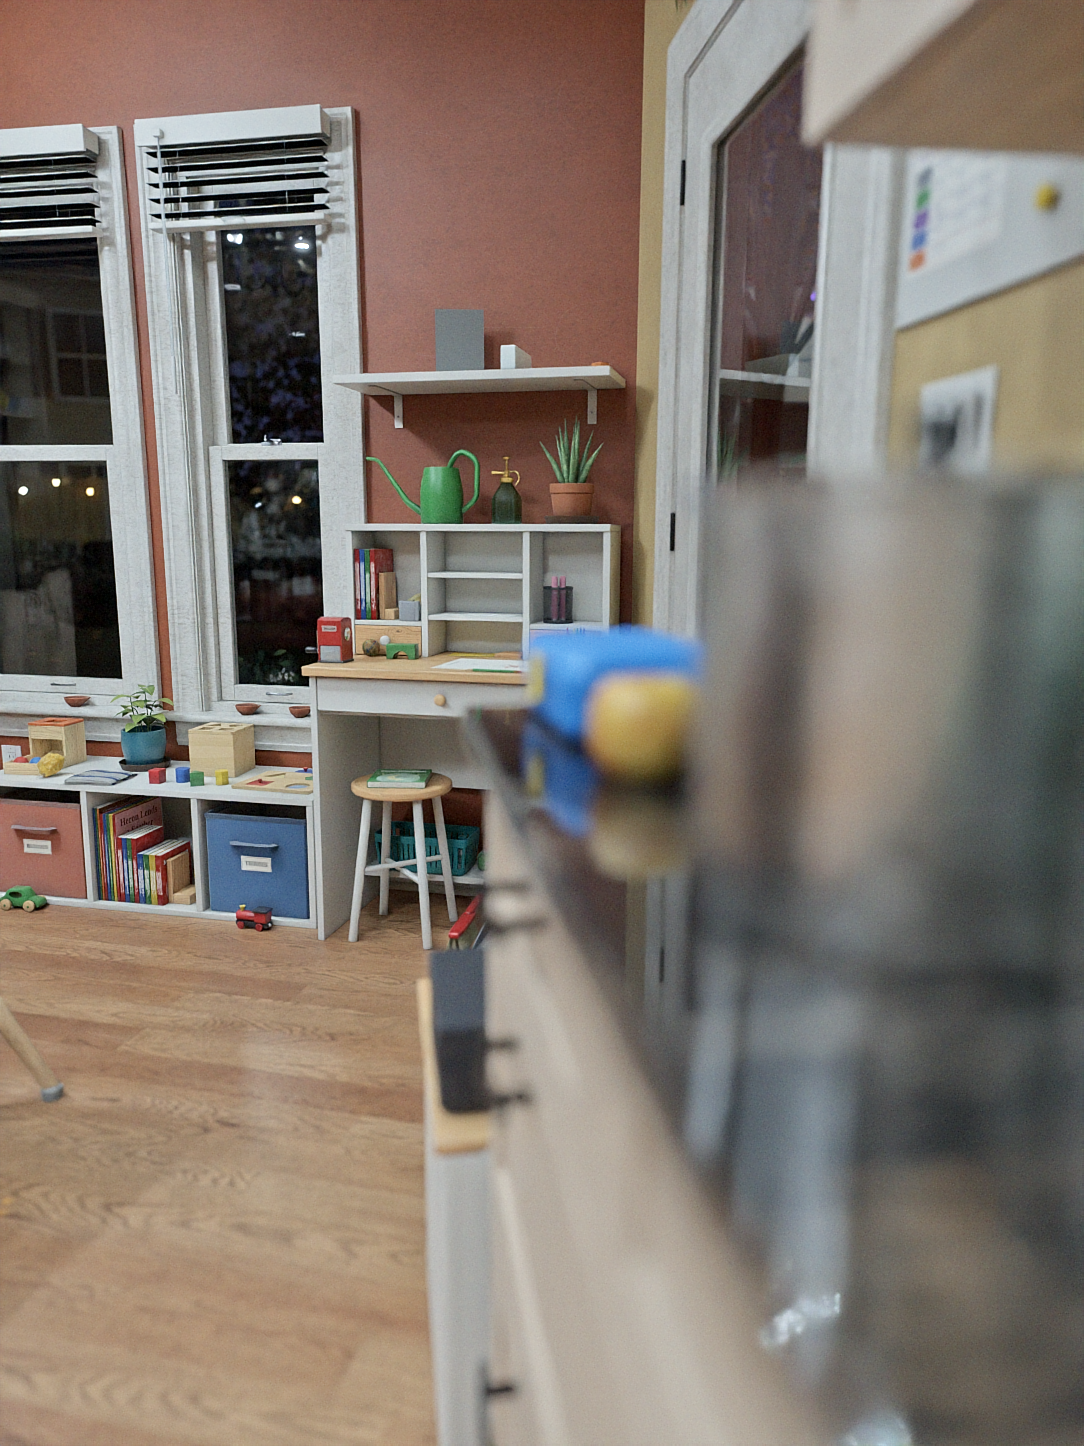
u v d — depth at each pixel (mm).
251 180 2934
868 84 814
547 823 568
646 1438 437
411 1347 1421
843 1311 213
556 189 2794
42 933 2875
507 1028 885
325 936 2826
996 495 332
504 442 2940
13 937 2847
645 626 2791
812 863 376
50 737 3220
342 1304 1498
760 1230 237
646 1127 319
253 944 2794
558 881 475
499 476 2960
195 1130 1928
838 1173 258
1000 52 759
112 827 3026
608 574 2740
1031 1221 242
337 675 2655
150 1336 1444
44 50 3065
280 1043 2252
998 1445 183
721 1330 360
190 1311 1488
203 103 2981
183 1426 1303
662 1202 431
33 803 3069
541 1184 766
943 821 354
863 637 353
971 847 354
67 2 3025
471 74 2797
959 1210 245
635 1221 459
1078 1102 292
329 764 2798
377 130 2879
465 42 2787
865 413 1504
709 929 416
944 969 363
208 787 2974
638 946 398
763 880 393
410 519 3043
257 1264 1579
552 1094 656
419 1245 1619
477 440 2957
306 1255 1598
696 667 431
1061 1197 250
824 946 379
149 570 3248
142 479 3200
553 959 688
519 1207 896
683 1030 331
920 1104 289
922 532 340
